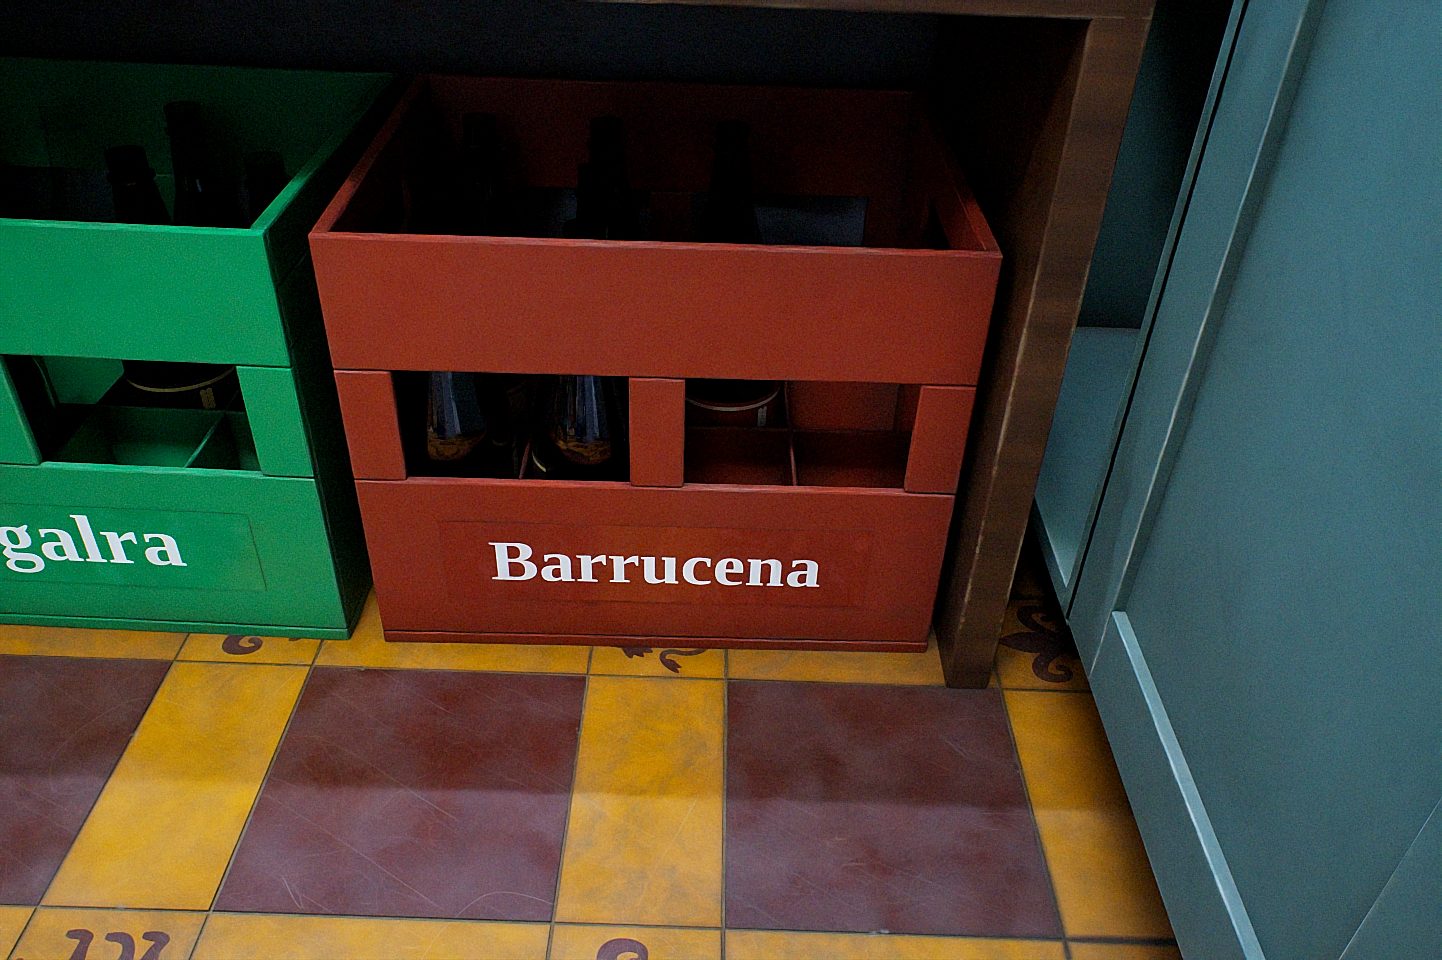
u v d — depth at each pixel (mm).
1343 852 431
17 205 1059
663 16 952
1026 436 700
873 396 962
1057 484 840
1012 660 857
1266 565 498
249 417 735
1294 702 471
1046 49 631
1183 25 885
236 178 1041
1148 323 622
